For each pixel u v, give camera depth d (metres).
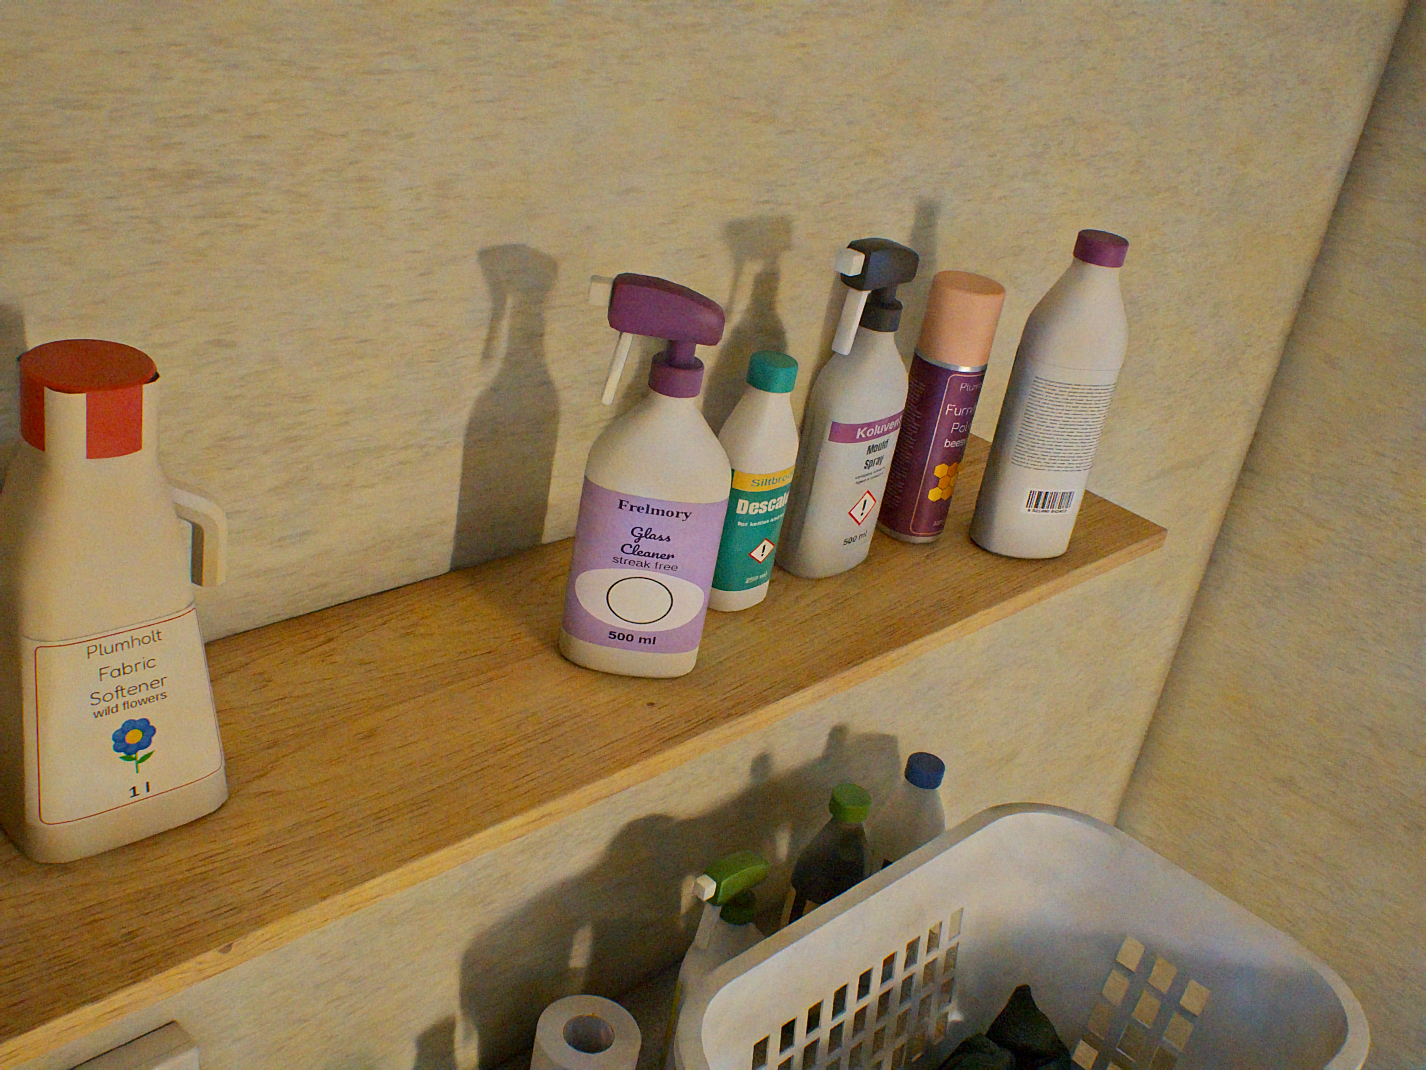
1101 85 1.454
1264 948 1.375
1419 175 1.907
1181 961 1.428
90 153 0.787
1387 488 2.014
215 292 0.873
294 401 0.945
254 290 0.891
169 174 0.823
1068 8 1.360
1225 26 1.576
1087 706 2.117
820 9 1.132
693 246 1.143
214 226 0.855
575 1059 1.315
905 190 1.303
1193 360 1.875
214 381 0.898
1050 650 1.943
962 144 1.334
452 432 1.050
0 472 0.827
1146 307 1.722
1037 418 1.228
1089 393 1.225
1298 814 2.196
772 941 1.255
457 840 0.849
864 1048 1.394
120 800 0.782
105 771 0.768
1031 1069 1.481
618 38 1.005
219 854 0.806
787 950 1.252
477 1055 1.402
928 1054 1.492
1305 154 1.851
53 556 0.701
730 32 1.076
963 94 1.303
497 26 0.933
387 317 0.968
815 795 1.656
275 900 0.784
